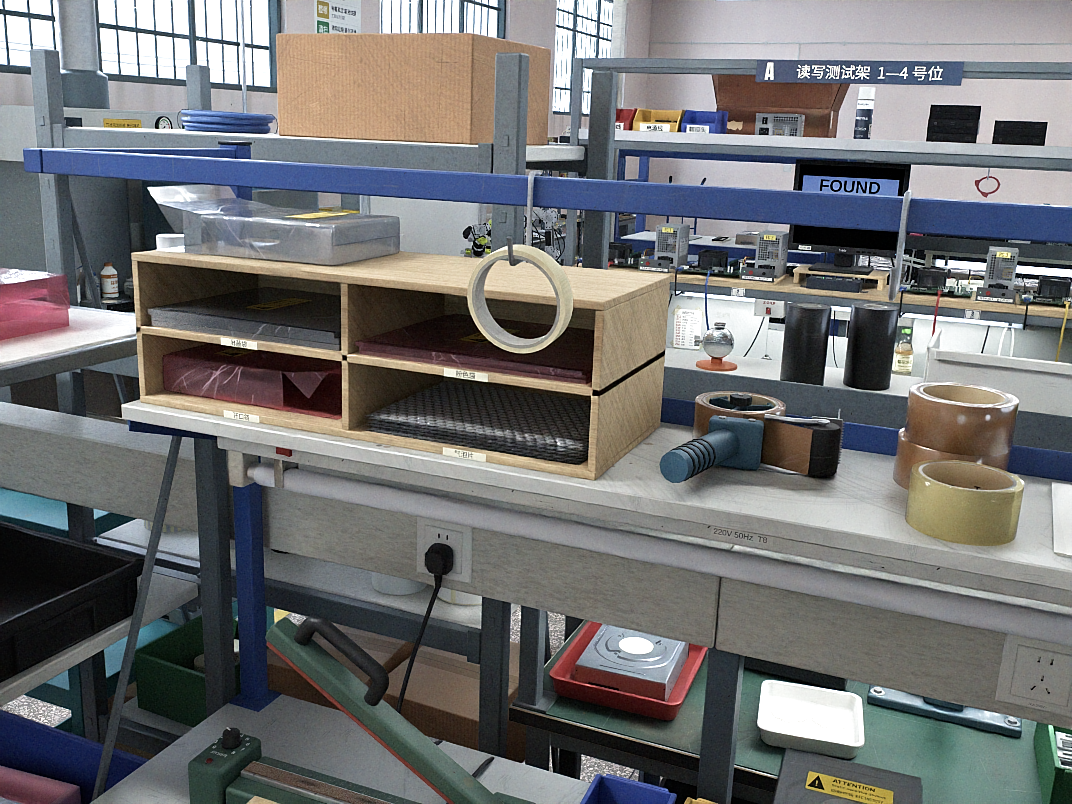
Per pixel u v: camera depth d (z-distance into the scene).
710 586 1.279
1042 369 1.201
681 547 1.042
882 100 10.977
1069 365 1.188
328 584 1.715
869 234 3.456
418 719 1.733
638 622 1.329
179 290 1.259
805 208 0.788
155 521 1.428
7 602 1.469
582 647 1.716
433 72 1.458
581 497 1.009
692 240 4.123
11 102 4.290
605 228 1.727
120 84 4.808
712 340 1.479
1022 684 1.152
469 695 1.753
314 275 1.098
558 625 3.459
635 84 11.561
